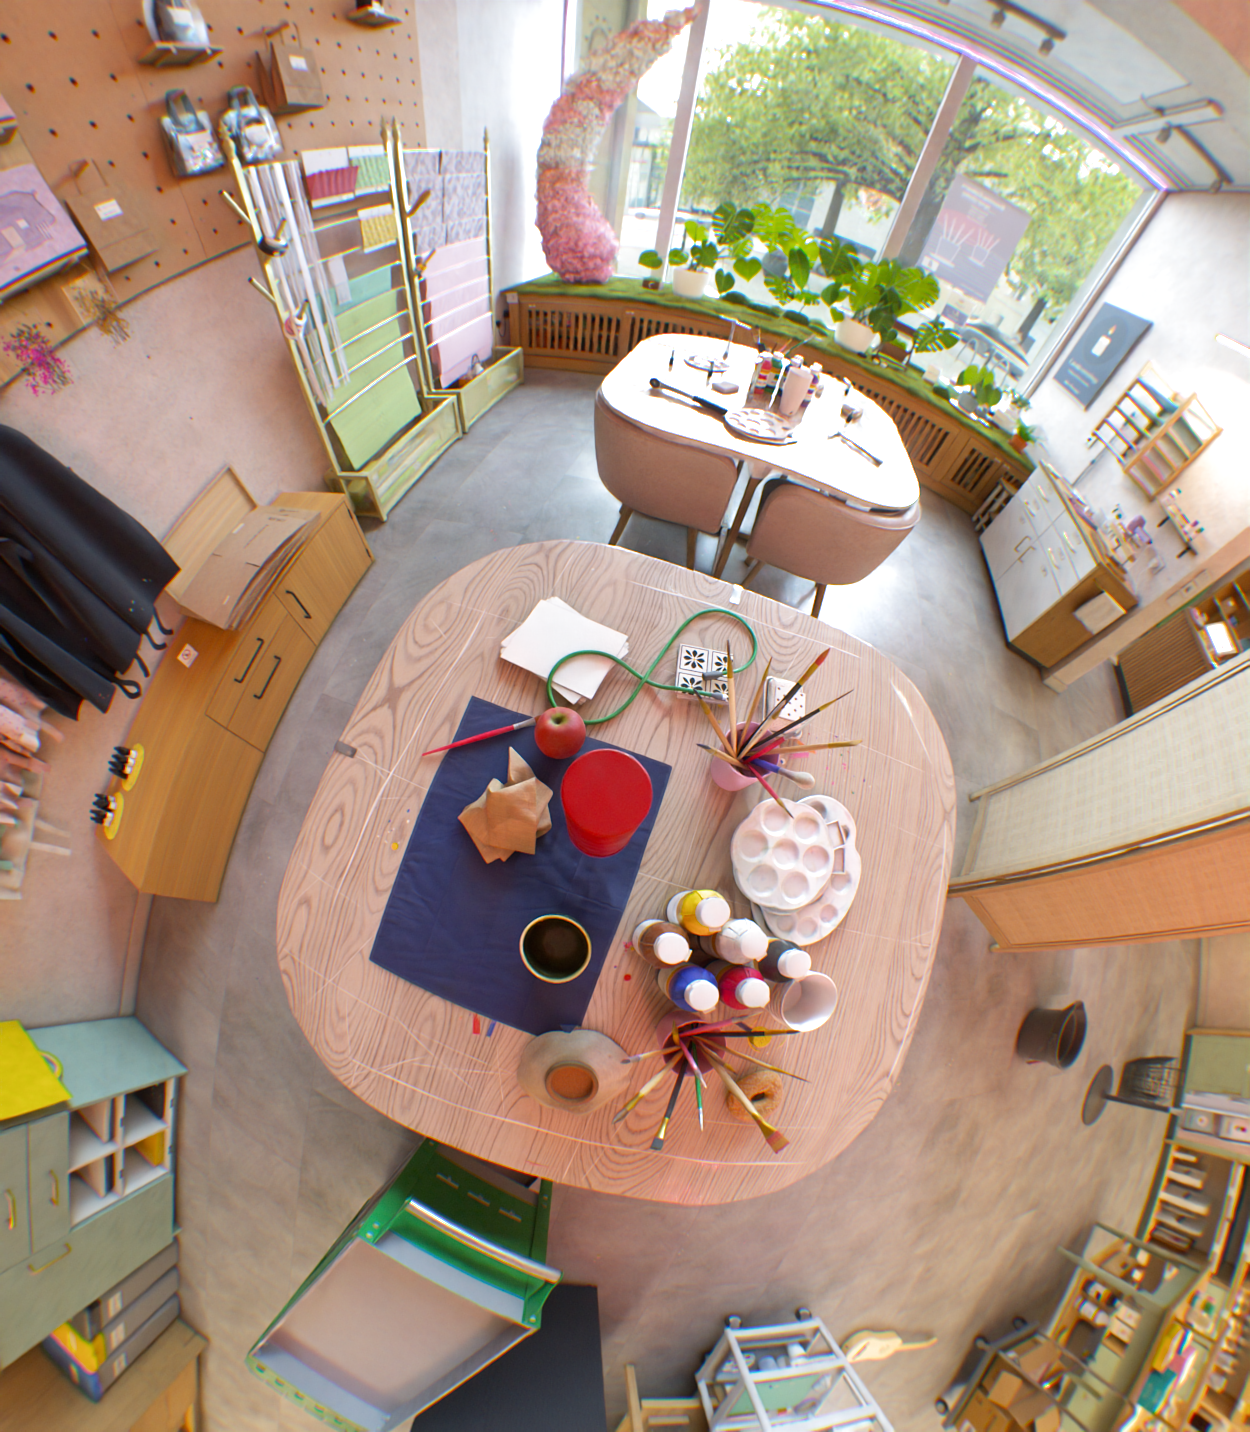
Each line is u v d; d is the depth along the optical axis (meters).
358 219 0.678
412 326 1.315
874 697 0.740
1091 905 0.751
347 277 0.875
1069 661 1.633
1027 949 1.074
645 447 1.052
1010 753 1.634
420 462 1.817
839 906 0.582
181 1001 0.866
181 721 0.905
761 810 0.606
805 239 1.360
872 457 1.074
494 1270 0.336
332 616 1.503
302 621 1.329
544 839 0.599
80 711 0.627
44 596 0.387
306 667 1.445
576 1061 0.455
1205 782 0.396
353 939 0.512
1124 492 1.082
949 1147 0.922
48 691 0.461
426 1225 0.379
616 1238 0.791
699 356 1.125
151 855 0.747
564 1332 0.431
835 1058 0.506
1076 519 1.221
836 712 0.719
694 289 1.872
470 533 1.740
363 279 0.877
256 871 1.145
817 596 1.488
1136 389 0.772
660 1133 0.316
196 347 0.533
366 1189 0.746
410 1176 0.491
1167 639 1.505
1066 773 0.976
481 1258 0.355
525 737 0.648
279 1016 0.967
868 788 0.674
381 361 1.314
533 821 0.565
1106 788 0.759
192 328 0.474
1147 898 0.552
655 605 0.758
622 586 0.766
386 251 0.927
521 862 0.585
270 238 0.410
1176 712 0.541
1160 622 1.075
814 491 1.008
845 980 0.556
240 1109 0.756
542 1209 0.588
